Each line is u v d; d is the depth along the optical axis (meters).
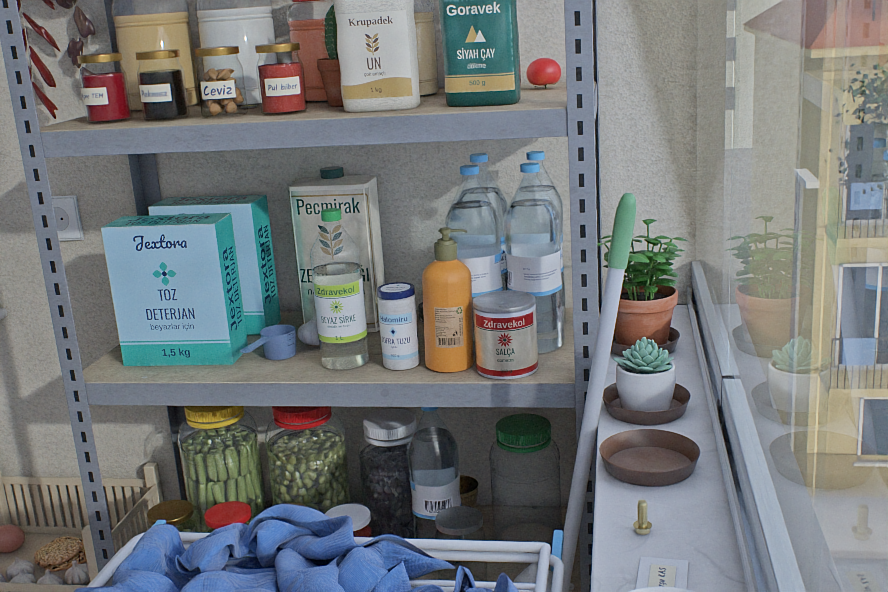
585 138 1.460
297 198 1.820
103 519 1.793
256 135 1.541
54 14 1.944
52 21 1.949
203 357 1.760
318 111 1.613
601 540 1.124
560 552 1.215
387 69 1.531
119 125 1.604
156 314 1.748
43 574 2.111
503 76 1.510
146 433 2.187
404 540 1.129
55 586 1.959
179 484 2.162
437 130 1.494
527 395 1.595
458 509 1.800
